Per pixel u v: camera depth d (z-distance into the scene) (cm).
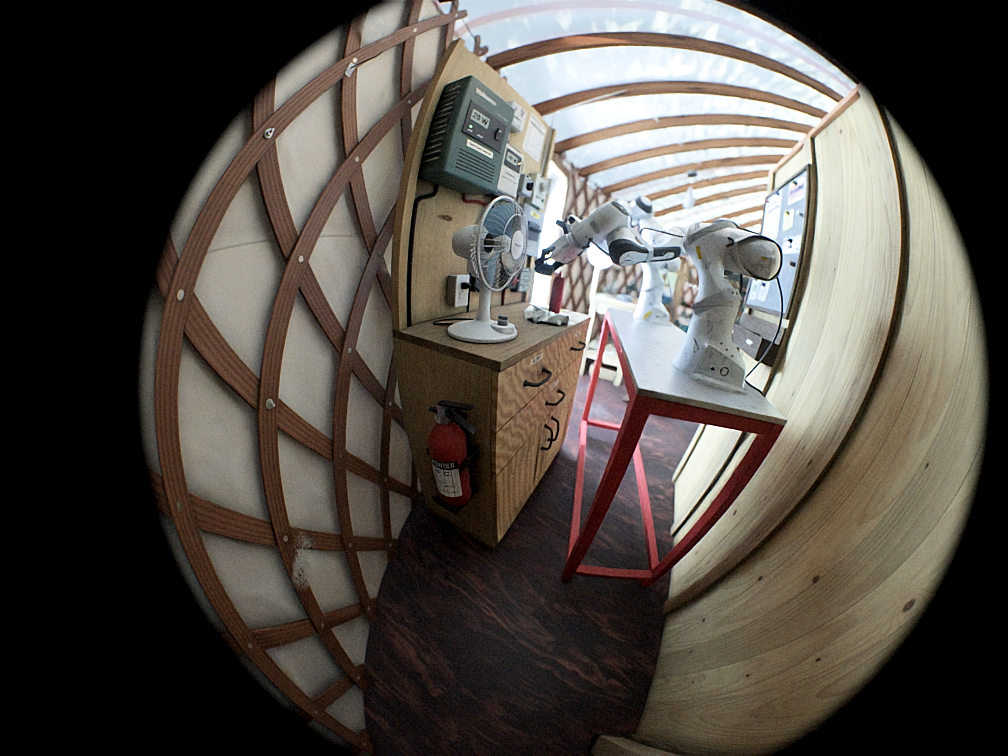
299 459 37.5
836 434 32.2
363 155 31.3
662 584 87.6
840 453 30.6
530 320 95.8
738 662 24.5
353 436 62.1
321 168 23.5
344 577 44.9
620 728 27.5
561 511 122.0
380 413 77.5
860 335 28.8
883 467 17.3
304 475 38.7
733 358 51.7
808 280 51.6
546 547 101.6
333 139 20.9
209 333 10.1
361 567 56.0
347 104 15.5
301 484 37.0
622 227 69.6
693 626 51.8
